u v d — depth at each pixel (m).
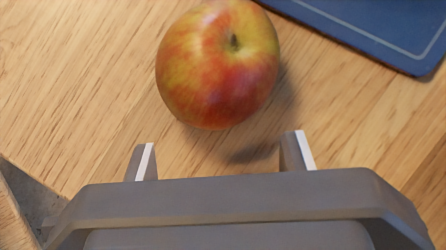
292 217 0.155
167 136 0.366
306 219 0.154
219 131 0.357
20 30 0.388
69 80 0.381
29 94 0.390
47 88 0.386
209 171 0.361
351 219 0.151
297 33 0.339
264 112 0.348
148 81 0.366
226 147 0.356
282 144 0.220
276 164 0.349
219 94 0.296
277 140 0.347
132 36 0.367
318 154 0.341
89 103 0.379
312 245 0.146
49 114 0.387
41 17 0.383
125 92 0.371
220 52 0.291
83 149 0.383
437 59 0.314
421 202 0.328
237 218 0.160
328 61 0.335
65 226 0.178
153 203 0.173
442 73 0.319
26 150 0.395
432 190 0.326
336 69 0.334
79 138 0.383
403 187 0.330
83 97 0.380
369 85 0.330
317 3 0.329
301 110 0.342
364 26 0.323
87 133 0.381
